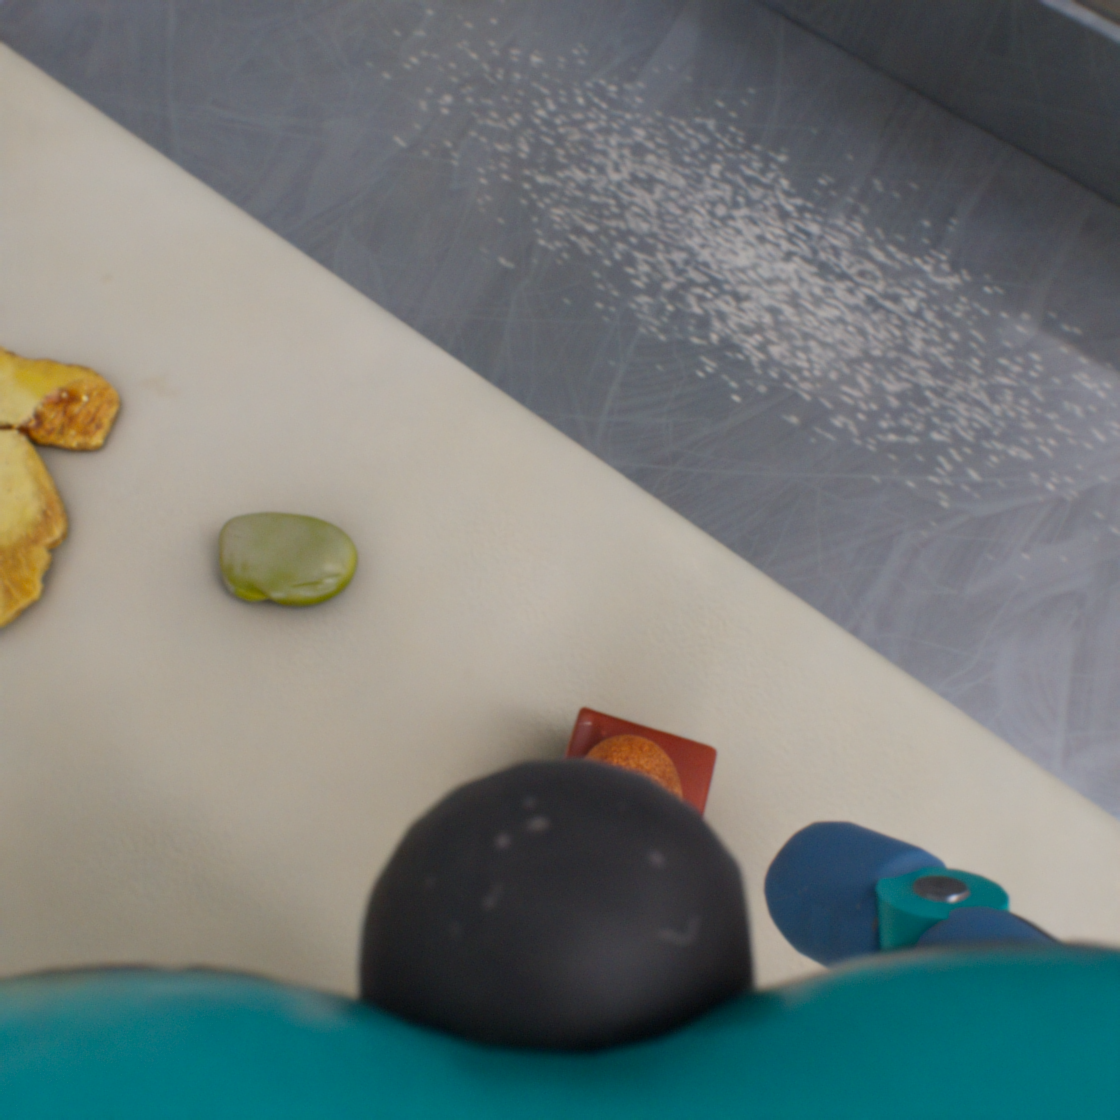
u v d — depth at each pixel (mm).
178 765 188
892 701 200
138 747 189
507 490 212
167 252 230
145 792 186
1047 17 293
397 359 223
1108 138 309
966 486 284
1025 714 261
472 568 205
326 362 221
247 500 208
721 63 338
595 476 217
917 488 283
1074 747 258
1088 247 316
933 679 263
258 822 185
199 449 212
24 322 222
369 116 324
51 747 188
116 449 211
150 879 181
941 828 190
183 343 221
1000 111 324
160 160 246
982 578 274
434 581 204
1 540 198
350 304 230
